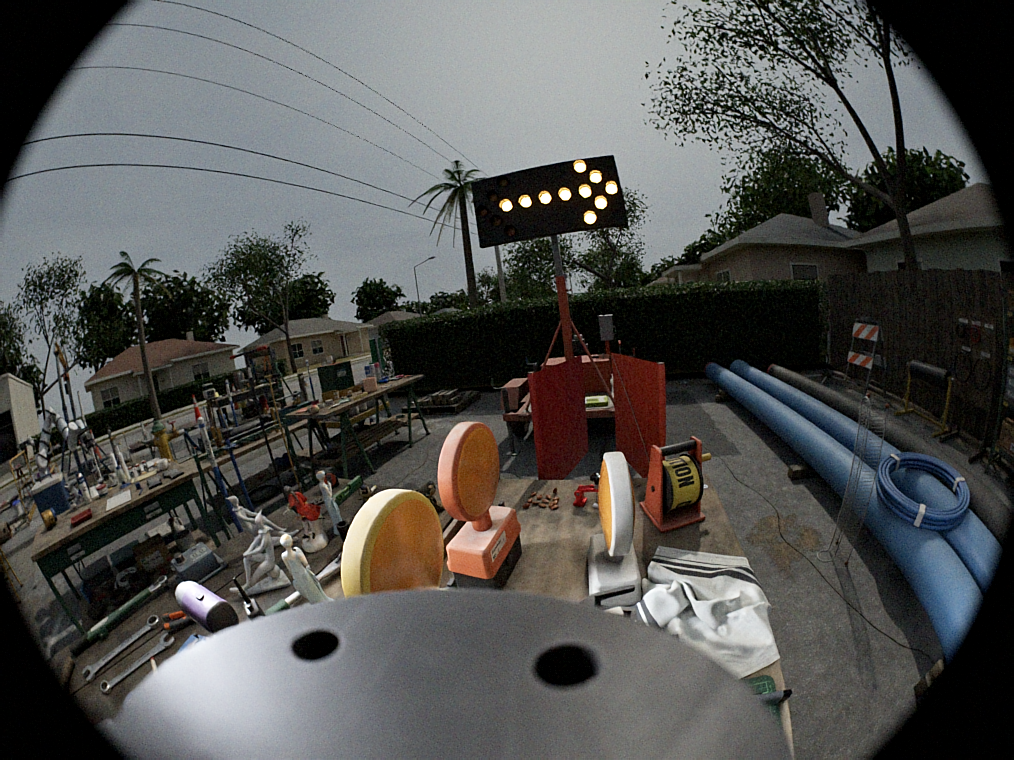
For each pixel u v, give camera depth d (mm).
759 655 271
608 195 2727
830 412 1924
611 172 2655
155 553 1147
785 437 2097
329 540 888
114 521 814
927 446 818
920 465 723
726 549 545
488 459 602
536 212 2986
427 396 5808
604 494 502
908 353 1870
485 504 594
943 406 1151
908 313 1773
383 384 3901
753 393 2922
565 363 1238
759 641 297
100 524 700
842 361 3630
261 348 2004
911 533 499
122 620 288
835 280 3504
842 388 2982
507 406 3298
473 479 551
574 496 914
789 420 2093
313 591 577
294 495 816
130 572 965
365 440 3436
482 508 587
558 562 650
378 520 312
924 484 633
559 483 1005
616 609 106
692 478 660
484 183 3067
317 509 876
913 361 1581
